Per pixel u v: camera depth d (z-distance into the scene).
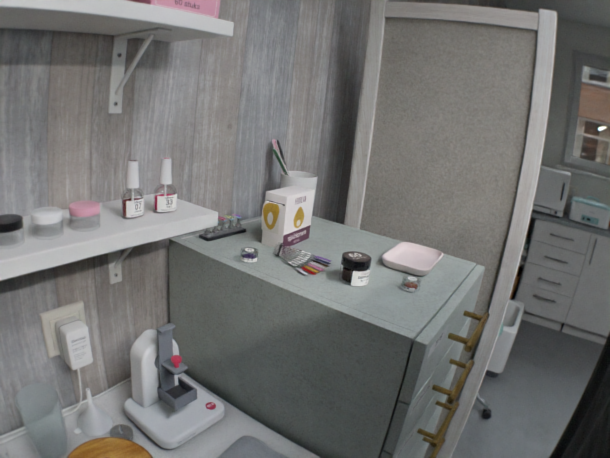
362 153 1.031
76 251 0.444
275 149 0.849
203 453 0.577
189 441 0.597
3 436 0.493
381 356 0.519
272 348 0.629
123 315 0.699
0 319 0.498
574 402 2.006
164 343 0.609
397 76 0.948
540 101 0.760
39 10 0.335
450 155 0.910
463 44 0.840
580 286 2.701
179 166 0.733
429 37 0.882
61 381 0.605
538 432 1.785
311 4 0.914
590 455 0.316
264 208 0.731
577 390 2.120
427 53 0.893
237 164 0.857
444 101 0.894
